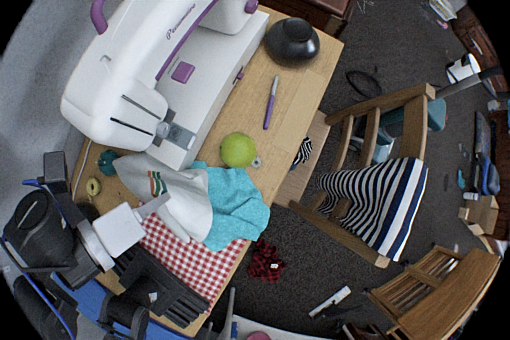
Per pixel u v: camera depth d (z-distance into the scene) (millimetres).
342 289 1159
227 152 378
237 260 433
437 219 1189
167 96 356
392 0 1264
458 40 1269
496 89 1132
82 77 158
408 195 273
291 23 378
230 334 722
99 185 429
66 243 126
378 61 1230
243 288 1174
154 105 234
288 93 446
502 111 890
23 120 218
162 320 425
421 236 1185
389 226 275
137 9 161
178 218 281
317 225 493
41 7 119
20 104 194
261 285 1175
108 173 408
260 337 862
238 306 1168
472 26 828
